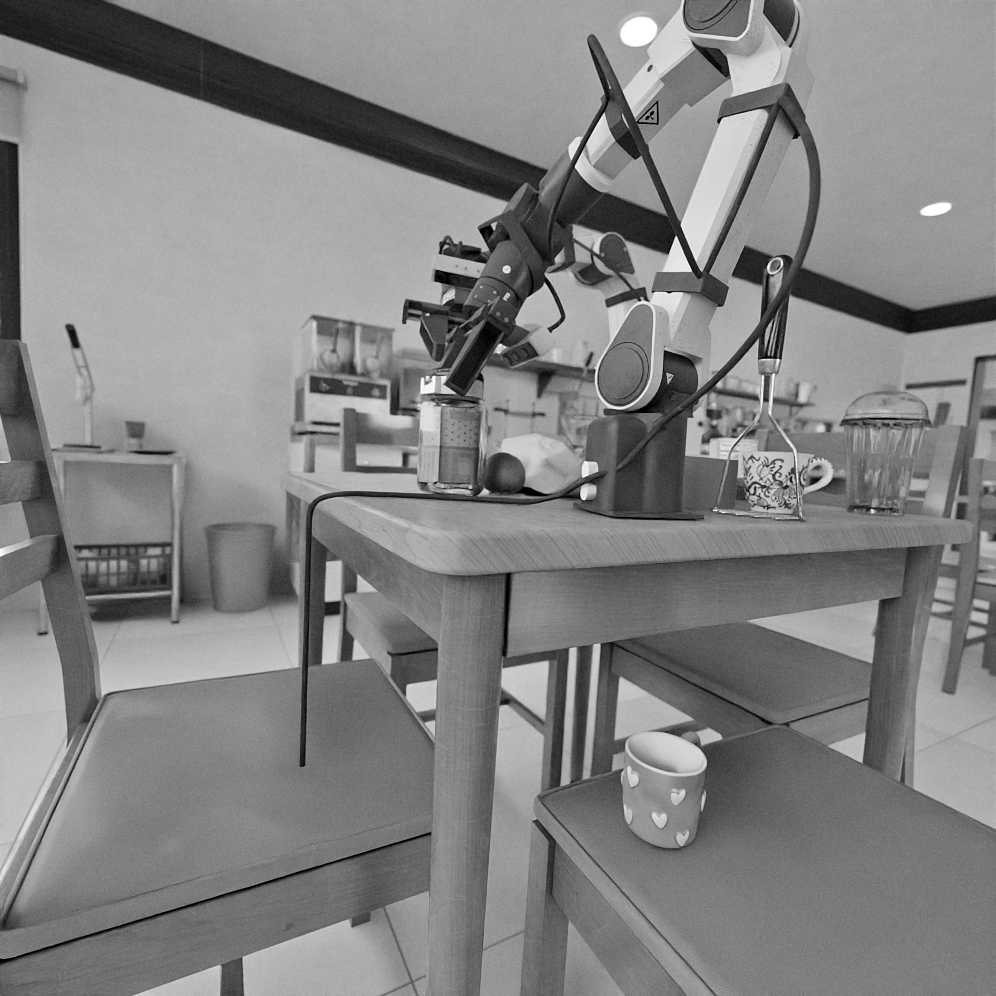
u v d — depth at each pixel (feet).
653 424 1.499
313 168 9.109
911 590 2.224
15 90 7.177
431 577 1.399
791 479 1.941
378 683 2.554
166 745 1.932
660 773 1.490
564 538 1.151
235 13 7.469
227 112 8.427
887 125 9.053
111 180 7.809
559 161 1.768
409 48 7.933
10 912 1.244
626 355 1.490
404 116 9.496
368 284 9.742
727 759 2.058
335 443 7.821
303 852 1.478
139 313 8.124
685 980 1.186
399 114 9.450
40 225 7.477
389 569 1.715
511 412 10.747
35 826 1.625
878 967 1.217
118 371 8.067
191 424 8.597
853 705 2.857
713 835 1.601
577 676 4.179
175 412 8.474
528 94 8.784
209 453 8.760
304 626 1.708
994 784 4.637
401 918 2.966
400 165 9.768
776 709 2.551
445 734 1.226
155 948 1.347
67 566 2.151
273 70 8.472
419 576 1.477
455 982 1.265
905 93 8.285
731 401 14.862
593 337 12.333
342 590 4.229
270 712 2.215
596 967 2.741
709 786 1.879
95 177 7.717
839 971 1.199
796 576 1.839
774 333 1.721
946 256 14.111
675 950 1.238
